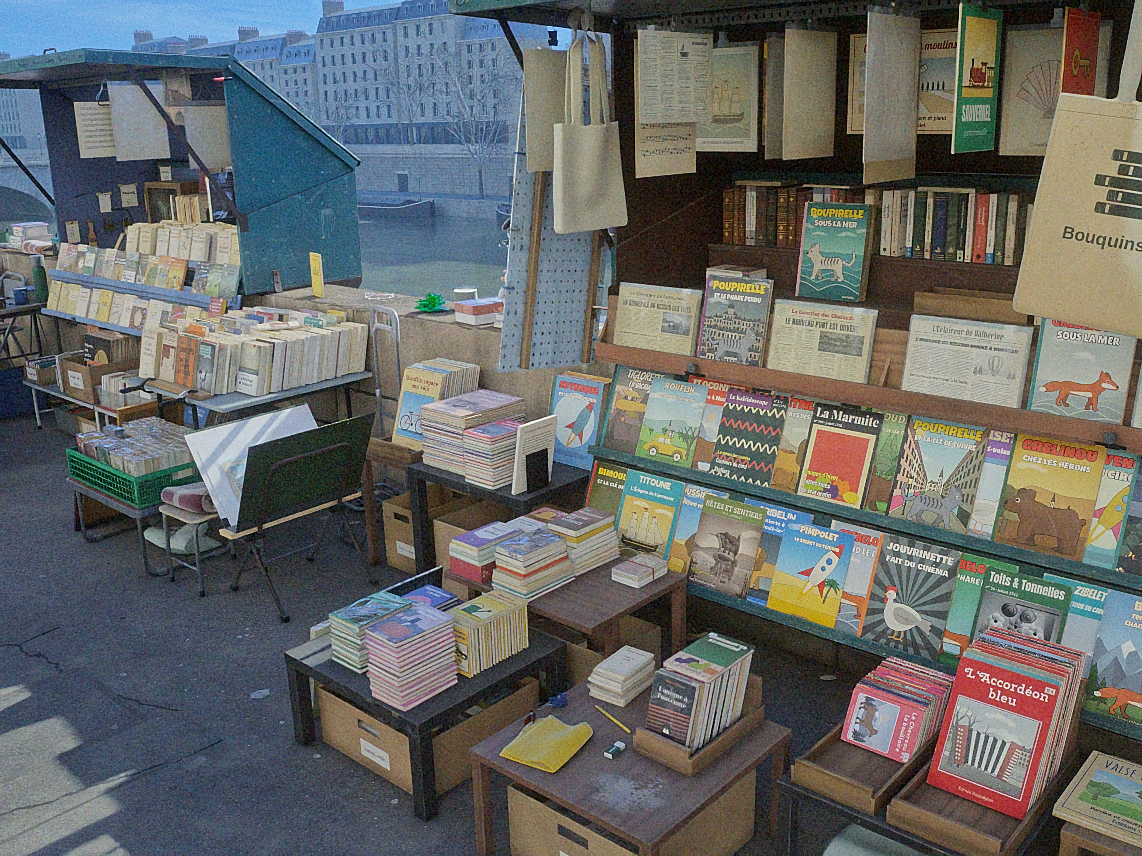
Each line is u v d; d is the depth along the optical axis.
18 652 3.502
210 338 4.374
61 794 2.744
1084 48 2.117
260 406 4.164
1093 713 2.384
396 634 2.582
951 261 3.151
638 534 3.284
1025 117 2.494
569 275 3.477
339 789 2.752
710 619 3.589
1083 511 2.487
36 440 5.897
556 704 2.562
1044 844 2.460
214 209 4.741
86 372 5.441
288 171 4.961
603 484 3.411
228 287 4.914
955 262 3.130
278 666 3.385
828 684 3.194
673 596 3.032
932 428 2.751
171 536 4.298
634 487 3.321
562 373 3.732
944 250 3.179
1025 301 1.886
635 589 2.941
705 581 3.113
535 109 2.869
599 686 2.607
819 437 2.954
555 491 3.460
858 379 2.771
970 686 2.288
